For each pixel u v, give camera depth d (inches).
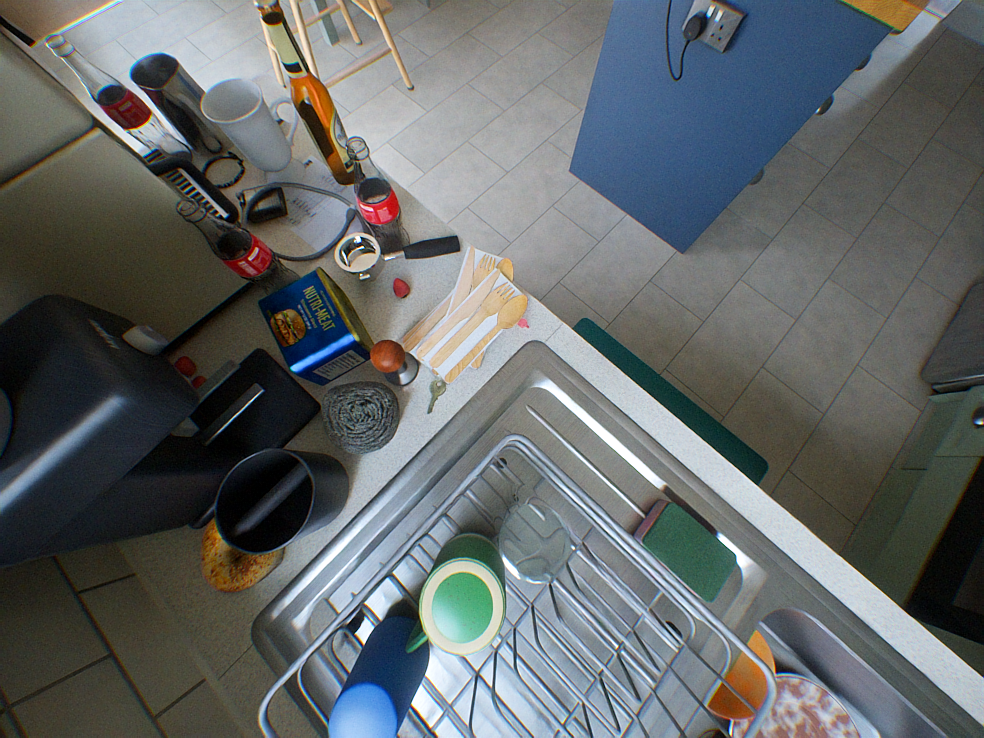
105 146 11.27
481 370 18.50
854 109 72.30
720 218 64.14
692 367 55.88
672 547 15.05
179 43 76.79
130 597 14.58
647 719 14.39
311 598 15.36
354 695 10.63
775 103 37.88
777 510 16.60
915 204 65.41
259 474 14.87
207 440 14.24
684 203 54.36
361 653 12.71
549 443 17.59
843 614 15.23
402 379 17.88
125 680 12.35
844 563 15.95
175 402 10.22
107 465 9.67
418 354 17.67
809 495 50.41
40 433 8.42
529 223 63.55
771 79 36.69
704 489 16.71
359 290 19.81
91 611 13.15
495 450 12.64
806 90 35.38
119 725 11.33
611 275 60.57
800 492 50.52
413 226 21.07
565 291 59.63
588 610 15.48
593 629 14.46
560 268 60.91
